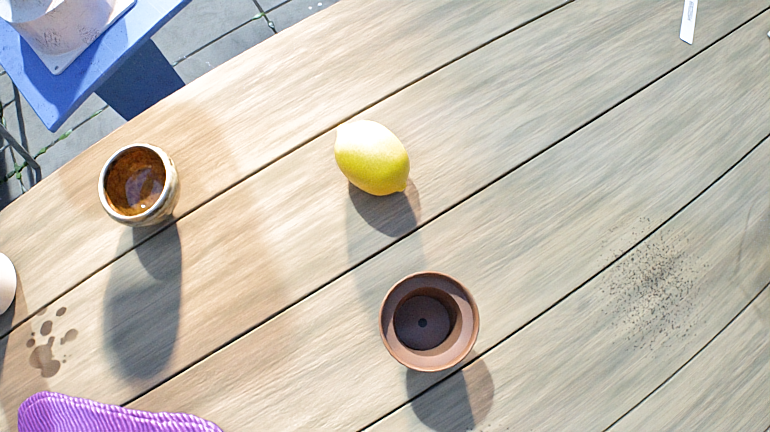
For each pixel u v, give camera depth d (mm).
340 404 398
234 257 424
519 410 396
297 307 415
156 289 418
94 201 435
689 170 440
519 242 426
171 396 398
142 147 394
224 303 415
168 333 410
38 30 432
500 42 468
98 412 385
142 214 380
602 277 419
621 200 434
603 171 440
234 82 459
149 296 416
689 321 410
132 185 419
